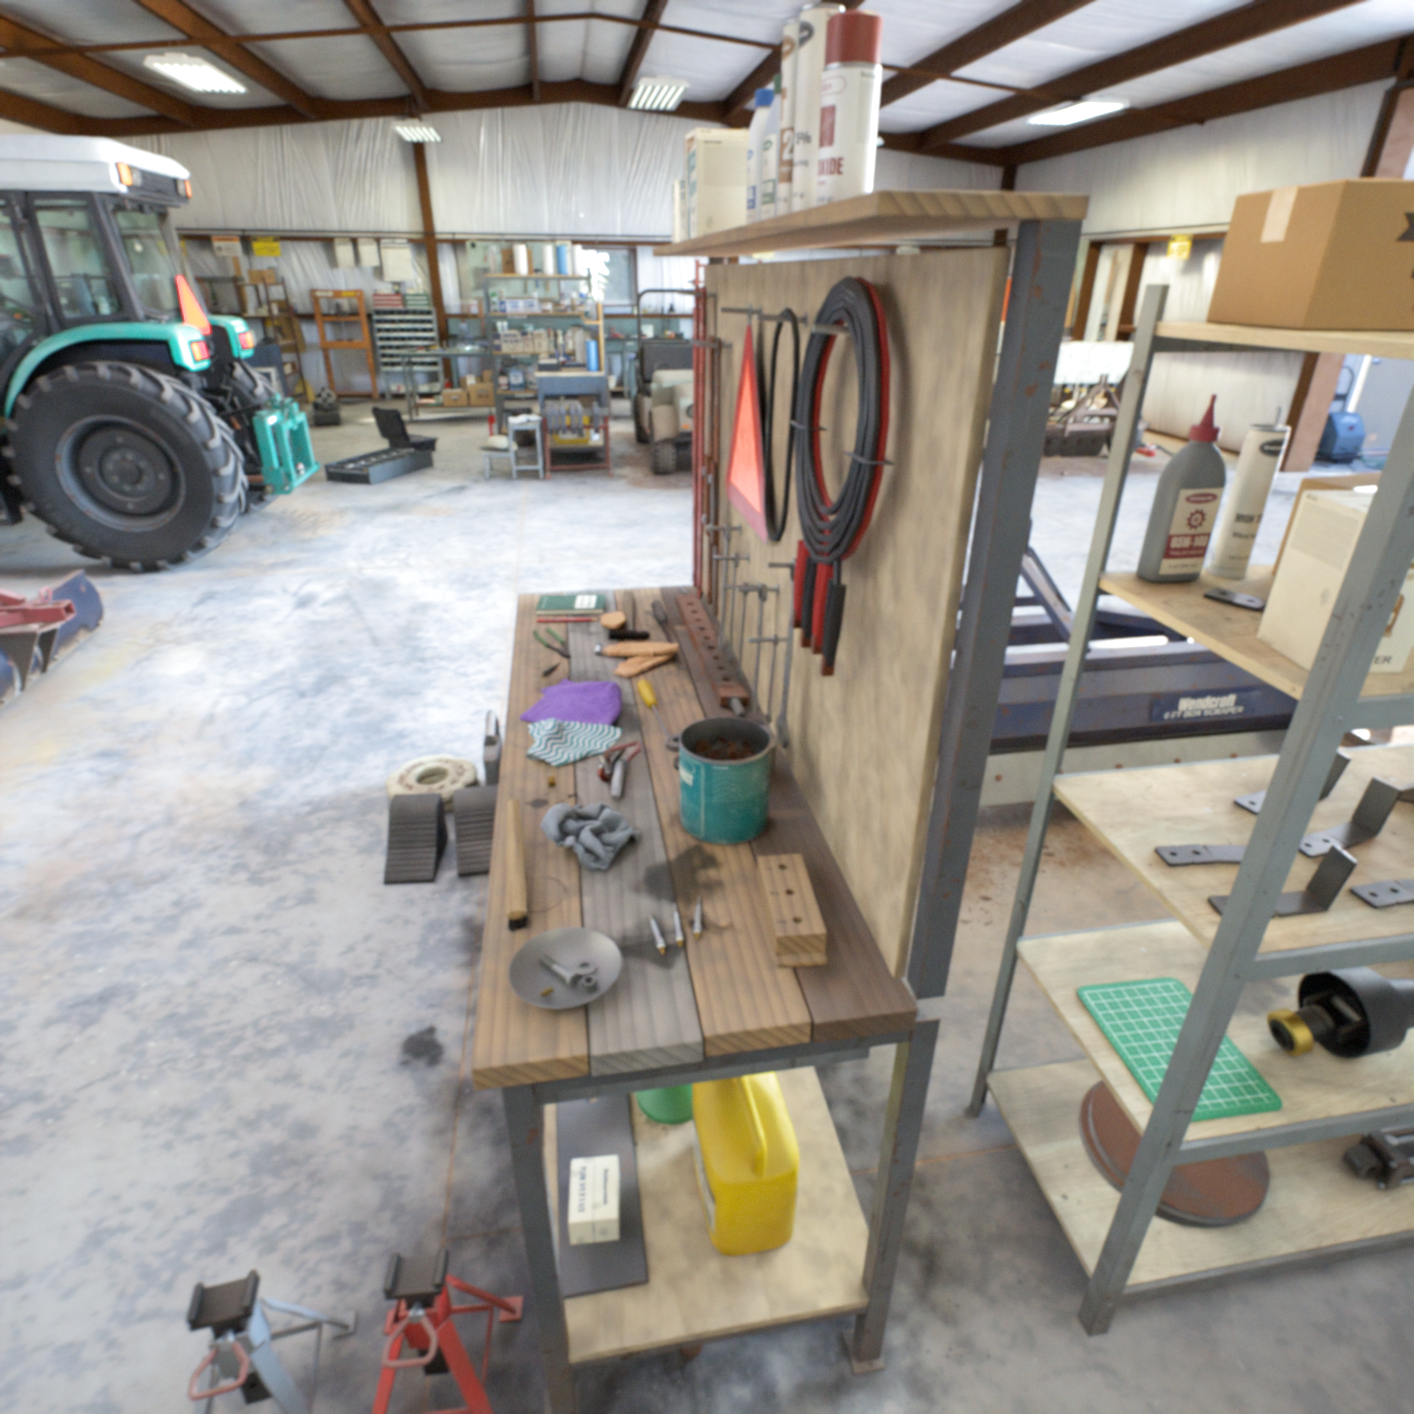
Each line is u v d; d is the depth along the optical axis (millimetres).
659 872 1347
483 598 5098
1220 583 1349
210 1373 1303
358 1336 1553
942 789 984
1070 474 8448
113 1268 1656
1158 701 2945
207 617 4786
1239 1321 1585
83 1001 2261
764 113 1324
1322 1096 1424
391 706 3816
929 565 933
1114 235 11212
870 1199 1790
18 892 2656
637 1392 1478
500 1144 1897
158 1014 2223
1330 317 1020
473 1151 1882
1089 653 2927
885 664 1088
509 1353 1530
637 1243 1499
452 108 11750
